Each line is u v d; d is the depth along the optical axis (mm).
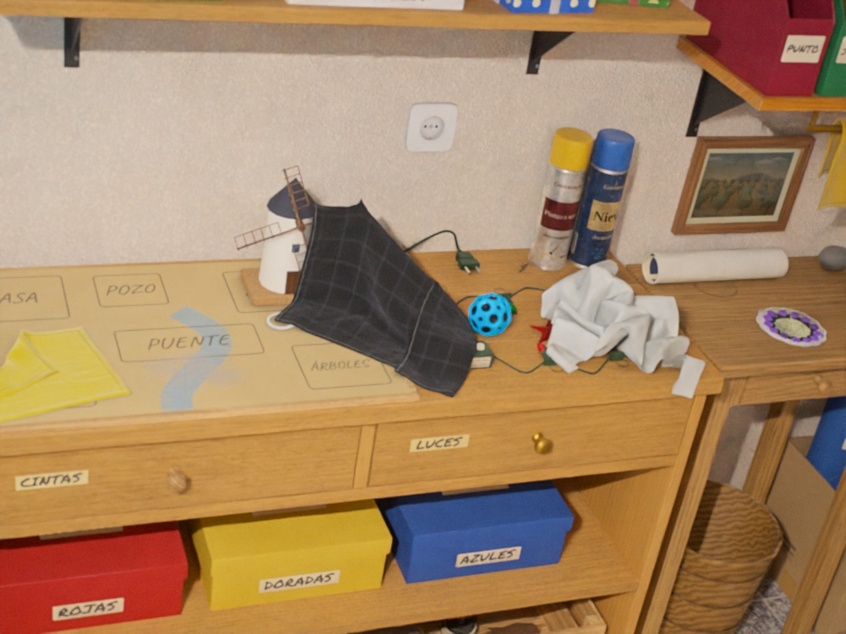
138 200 1974
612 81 2149
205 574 2001
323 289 1942
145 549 1923
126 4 1560
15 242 1943
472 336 1909
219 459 1749
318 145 2028
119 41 1836
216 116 1945
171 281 1961
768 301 2298
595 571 2191
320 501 1850
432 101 2055
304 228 1880
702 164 2277
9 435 1605
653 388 1935
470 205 2183
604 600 2307
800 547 2710
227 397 1727
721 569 2399
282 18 1635
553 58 2088
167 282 1957
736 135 2296
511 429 1902
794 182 2372
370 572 2054
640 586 2193
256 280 1970
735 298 2289
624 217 2308
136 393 1705
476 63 2046
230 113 1950
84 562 1882
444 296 1934
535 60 2073
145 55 1859
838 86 1988
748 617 2689
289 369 1805
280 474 1799
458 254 2159
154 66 1872
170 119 1923
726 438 2707
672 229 2350
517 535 2117
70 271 1943
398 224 2155
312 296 1946
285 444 1774
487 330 1955
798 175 2367
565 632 2223
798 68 1944
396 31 1971
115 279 1942
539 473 1970
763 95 1952
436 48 2009
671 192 2314
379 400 1776
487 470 1929
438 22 1710
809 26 1910
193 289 1951
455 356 1864
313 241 1898
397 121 2053
